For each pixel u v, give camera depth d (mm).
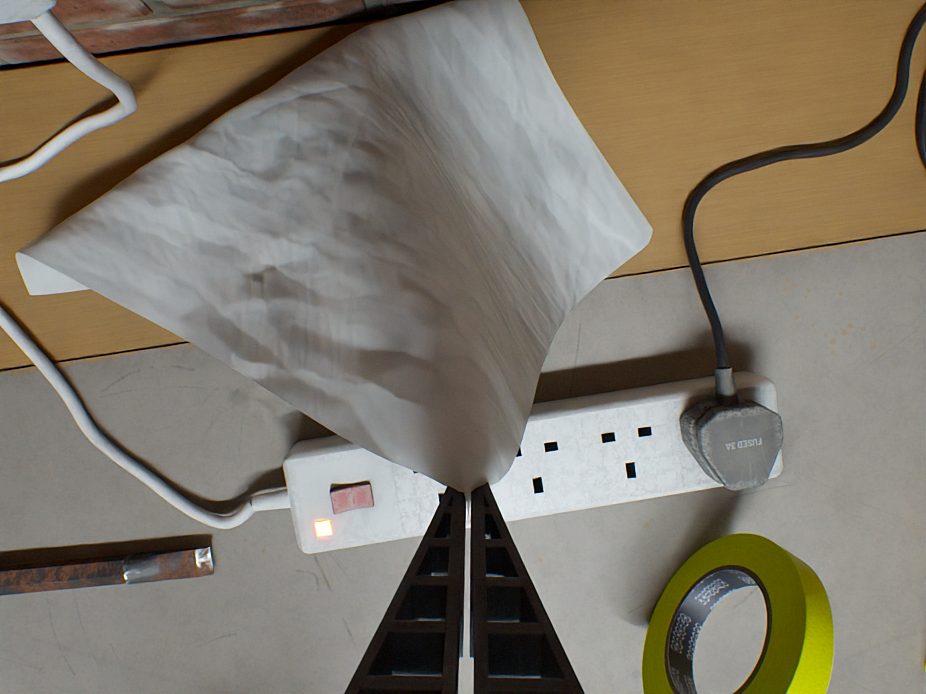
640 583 409
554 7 369
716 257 390
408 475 362
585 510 402
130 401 381
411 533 366
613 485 369
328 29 365
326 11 355
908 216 393
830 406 403
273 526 393
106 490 385
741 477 343
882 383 403
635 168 381
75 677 397
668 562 408
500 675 141
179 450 385
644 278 388
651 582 409
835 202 390
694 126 381
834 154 386
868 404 404
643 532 405
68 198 367
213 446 386
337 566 398
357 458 359
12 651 393
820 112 383
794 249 413
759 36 377
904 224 393
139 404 381
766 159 379
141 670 398
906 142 388
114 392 379
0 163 363
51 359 376
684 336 393
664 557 408
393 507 363
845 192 389
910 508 412
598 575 407
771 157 379
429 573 166
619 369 393
